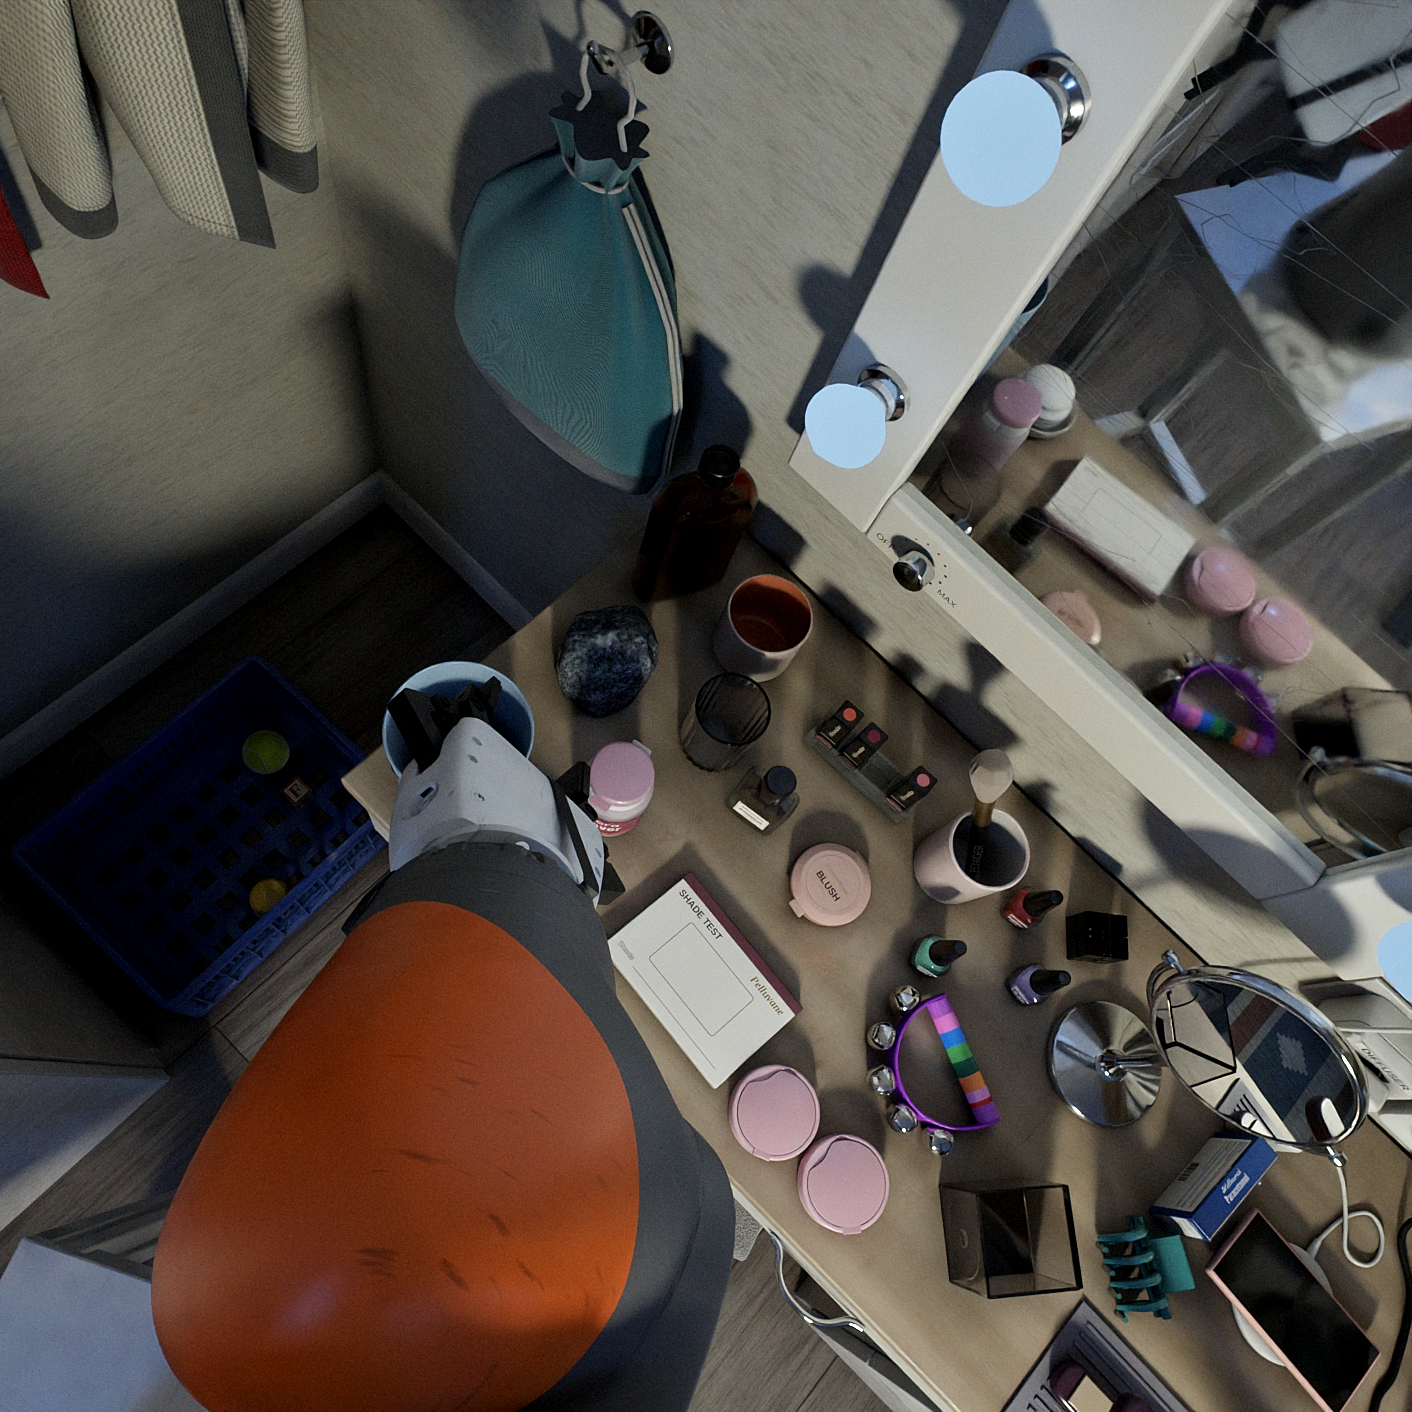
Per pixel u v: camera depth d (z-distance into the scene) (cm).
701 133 77.7
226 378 133.5
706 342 93.8
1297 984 96.2
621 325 85.8
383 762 95.0
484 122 95.0
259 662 155.2
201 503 148.6
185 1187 28.4
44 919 154.7
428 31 91.9
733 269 85.0
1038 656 84.7
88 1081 115.5
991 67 55.2
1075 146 54.9
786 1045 93.6
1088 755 95.1
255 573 170.8
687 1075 91.3
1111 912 103.5
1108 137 53.4
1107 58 51.0
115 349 116.5
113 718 165.5
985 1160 93.7
